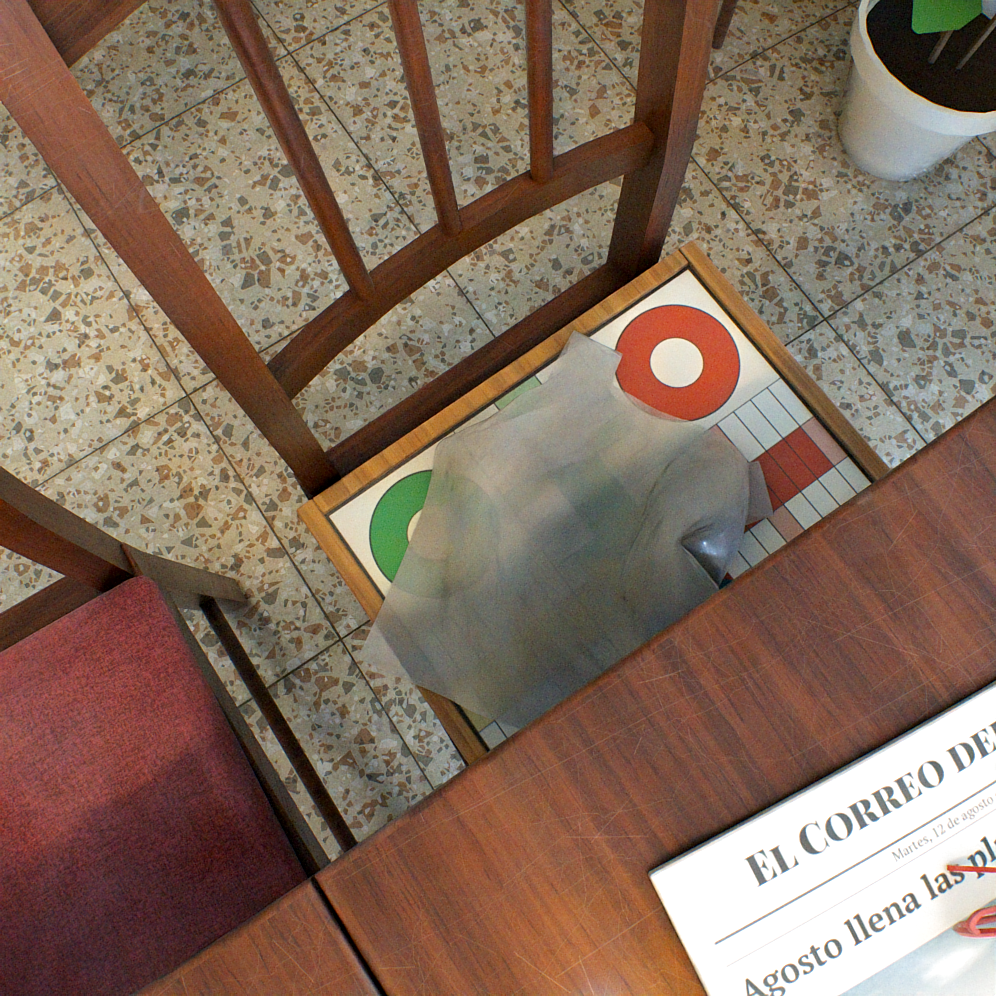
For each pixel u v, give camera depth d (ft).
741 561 2.305
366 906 1.265
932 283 4.244
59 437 4.038
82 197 1.261
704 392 2.417
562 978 1.243
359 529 2.320
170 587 2.751
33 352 4.138
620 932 1.258
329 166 4.381
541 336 2.629
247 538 3.928
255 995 1.234
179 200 4.333
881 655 1.354
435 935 1.256
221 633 3.248
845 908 1.238
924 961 1.219
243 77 4.506
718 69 4.529
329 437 4.044
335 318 1.993
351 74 4.511
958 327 4.189
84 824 2.169
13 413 4.065
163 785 2.212
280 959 1.247
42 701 2.246
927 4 3.283
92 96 4.481
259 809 2.230
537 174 2.055
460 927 1.259
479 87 4.494
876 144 4.132
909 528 1.402
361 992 1.237
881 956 1.222
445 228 2.019
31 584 3.874
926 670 1.349
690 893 1.244
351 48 4.549
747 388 2.420
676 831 1.292
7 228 4.297
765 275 4.248
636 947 1.253
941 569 1.386
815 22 4.611
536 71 1.795
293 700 3.761
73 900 2.135
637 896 1.270
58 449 4.024
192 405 4.077
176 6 4.620
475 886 1.272
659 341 2.453
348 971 1.244
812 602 1.373
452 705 2.198
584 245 4.283
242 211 4.319
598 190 4.355
